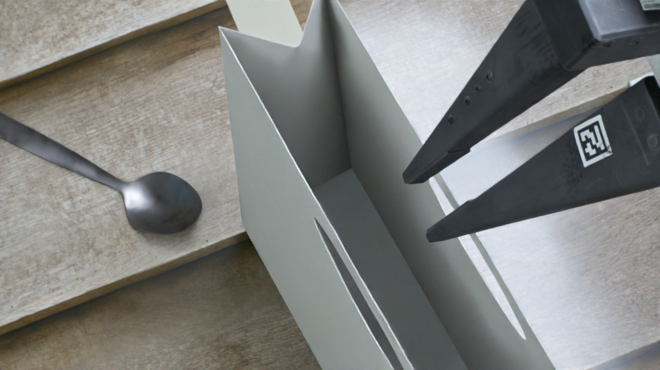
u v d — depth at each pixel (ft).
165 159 3.730
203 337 3.603
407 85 3.776
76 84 3.790
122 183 3.704
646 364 3.569
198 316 3.618
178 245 3.668
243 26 3.827
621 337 3.589
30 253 3.667
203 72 3.794
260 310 3.620
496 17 3.825
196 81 3.787
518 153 3.722
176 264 3.655
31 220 3.691
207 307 3.624
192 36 3.822
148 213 3.685
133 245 3.669
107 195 3.706
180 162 3.728
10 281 3.648
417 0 3.841
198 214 3.605
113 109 3.770
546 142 3.729
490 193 2.184
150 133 3.750
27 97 3.782
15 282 3.647
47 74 3.799
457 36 3.812
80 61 3.808
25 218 3.693
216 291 3.634
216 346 3.596
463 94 2.202
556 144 2.087
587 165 2.049
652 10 1.738
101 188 3.712
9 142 3.749
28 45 3.822
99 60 3.808
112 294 3.636
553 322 3.601
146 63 3.803
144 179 3.706
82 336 3.607
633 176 1.997
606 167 2.027
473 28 3.818
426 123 3.747
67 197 3.706
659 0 1.746
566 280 3.630
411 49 3.804
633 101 1.985
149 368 3.583
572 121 3.744
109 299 3.632
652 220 3.669
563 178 2.083
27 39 3.827
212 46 3.814
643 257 3.643
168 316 3.619
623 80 3.773
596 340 3.587
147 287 3.639
